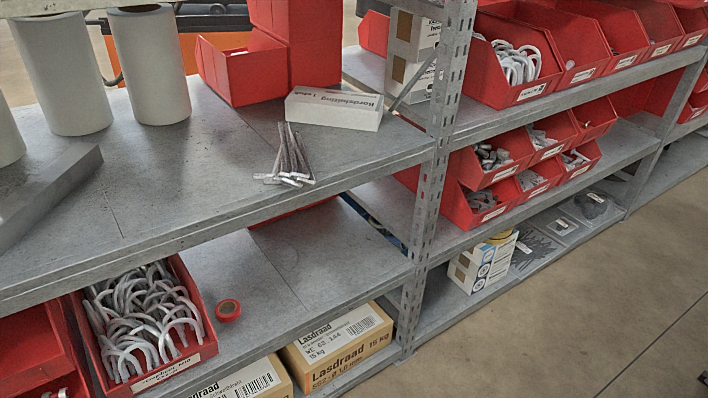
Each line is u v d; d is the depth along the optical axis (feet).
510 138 4.387
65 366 2.429
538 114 3.863
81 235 2.275
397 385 4.563
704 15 5.237
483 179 3.958
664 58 4.926
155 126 3.224
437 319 4.969
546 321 5.295
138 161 2.847
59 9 1.600
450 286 5.371
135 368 2.863
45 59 2.752
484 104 3.754
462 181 4.142
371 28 4.564
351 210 4.558
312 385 4.153
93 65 2.976
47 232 2.283
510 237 5.075
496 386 4.598
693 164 7.933
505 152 4.360
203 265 3.859
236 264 3.884
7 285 1.995
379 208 4.603
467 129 3.386
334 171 2.843
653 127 6.372
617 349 5.019
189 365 3.017
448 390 4.542
